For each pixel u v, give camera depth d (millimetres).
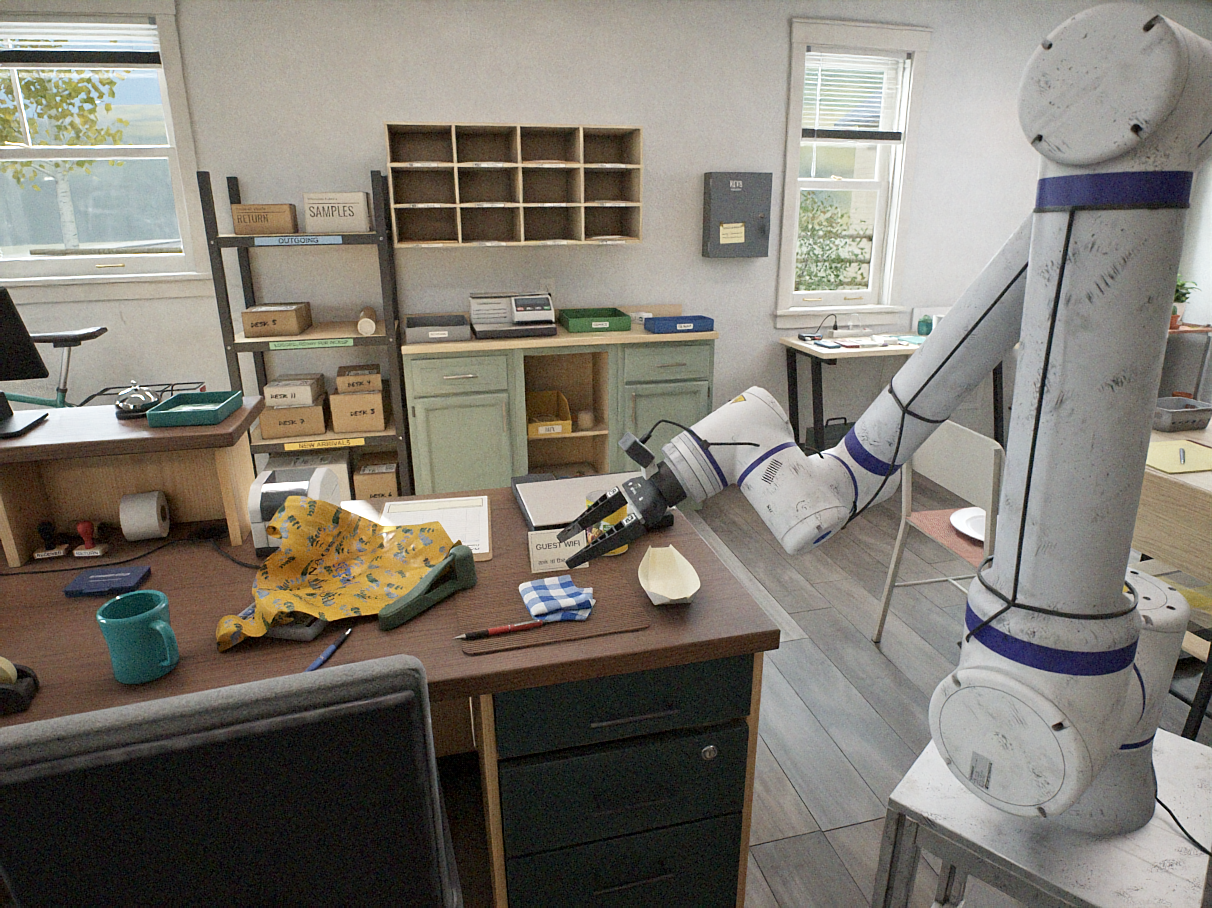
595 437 3524
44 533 1289
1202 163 669
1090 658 663
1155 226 575
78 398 2982
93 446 1232
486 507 1524
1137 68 531
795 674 2197
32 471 1337
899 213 3609
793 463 963
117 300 2910
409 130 2890
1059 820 865
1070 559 662
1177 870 799
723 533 3166
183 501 1450
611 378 3044
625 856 1159
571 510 1397
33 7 2540
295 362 3151
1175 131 555
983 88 3534
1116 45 538
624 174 3184
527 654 1023
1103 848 831
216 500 1465
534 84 3046
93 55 2651
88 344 2931
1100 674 668
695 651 1054
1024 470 678
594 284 3366
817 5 3224
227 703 702
